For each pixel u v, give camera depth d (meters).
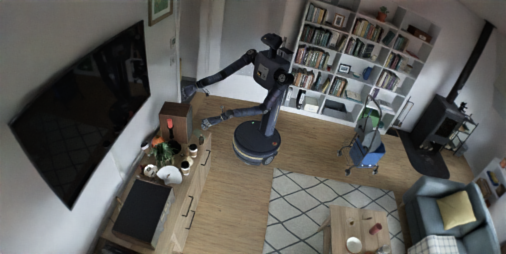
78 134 0.847
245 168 2.561
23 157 0.572
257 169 2.577
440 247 1.609
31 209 0.617
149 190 1.369
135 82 1.272
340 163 2.842
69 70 0.701
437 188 2.015
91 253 1.060
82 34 0.766
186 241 1.861
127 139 1.432
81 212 0.992
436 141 3.090
